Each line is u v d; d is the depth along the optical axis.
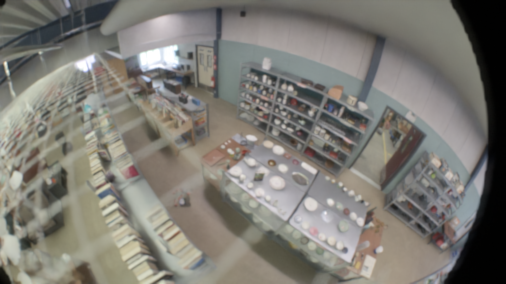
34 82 3.286
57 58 3.938
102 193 1.226
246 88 4.596
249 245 2.462
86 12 1.819
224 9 4.339
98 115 2.458
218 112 5.780
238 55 4.938
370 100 2.683
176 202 3.085
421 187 1.606
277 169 2.585
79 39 4.443
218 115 5.627
